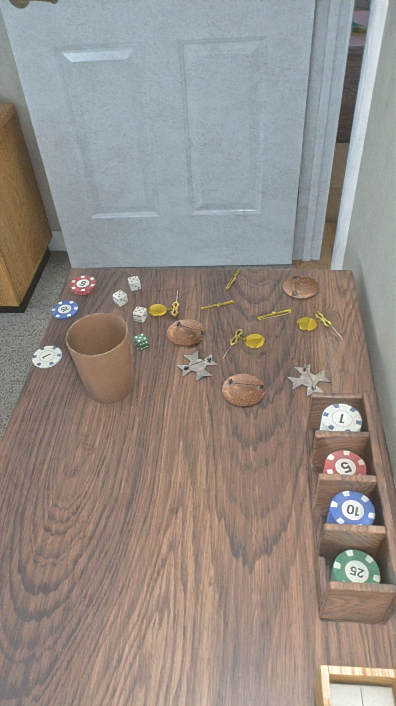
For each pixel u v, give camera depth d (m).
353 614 0.448
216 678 0.440
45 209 2.171
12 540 0.535
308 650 0.451
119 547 0.524
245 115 1.709
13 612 0.486
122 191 1.923
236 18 1.514
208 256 2.109
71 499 0.564
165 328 0.740
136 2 1.498
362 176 0.829
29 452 0.608
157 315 0.754
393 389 0.630
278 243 2.050
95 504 0.558
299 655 0.449
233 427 0.616
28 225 1.995
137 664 0.451
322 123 1.744
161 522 0.540
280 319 0.740
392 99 0.660
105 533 0.535
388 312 0.659
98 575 0.506
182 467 0.583
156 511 0.548
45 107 1.720
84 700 0.435
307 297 0.762
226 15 1.510
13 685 0.445
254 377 0.663
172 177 1.874
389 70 0.678
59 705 0.434
